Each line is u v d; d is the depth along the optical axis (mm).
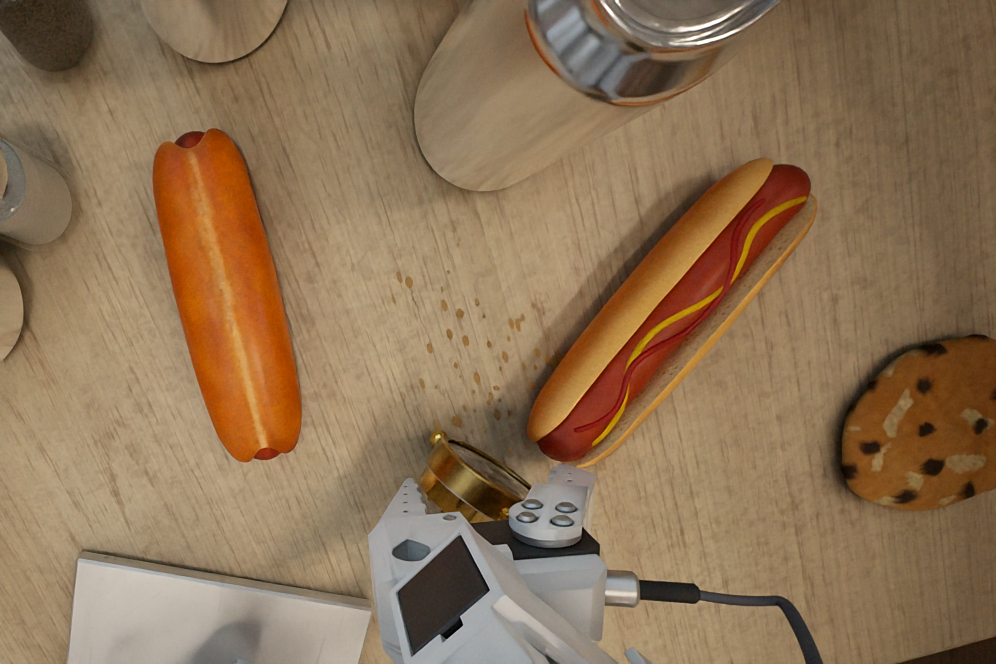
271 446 265
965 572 304
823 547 301
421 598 147
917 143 251
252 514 301
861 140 251
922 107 247
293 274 269
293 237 264
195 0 192
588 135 173
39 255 268
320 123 251
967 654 1142
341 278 269
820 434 285
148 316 275
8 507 303
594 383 254
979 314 269
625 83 142
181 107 250
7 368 283
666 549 303
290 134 253
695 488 294
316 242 265
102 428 290
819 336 273
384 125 251
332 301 272
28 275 271
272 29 233
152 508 301
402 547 182
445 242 264
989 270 264
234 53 232
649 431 286
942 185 255
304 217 262
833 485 292
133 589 301
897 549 301
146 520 303
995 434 271
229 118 251
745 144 251
